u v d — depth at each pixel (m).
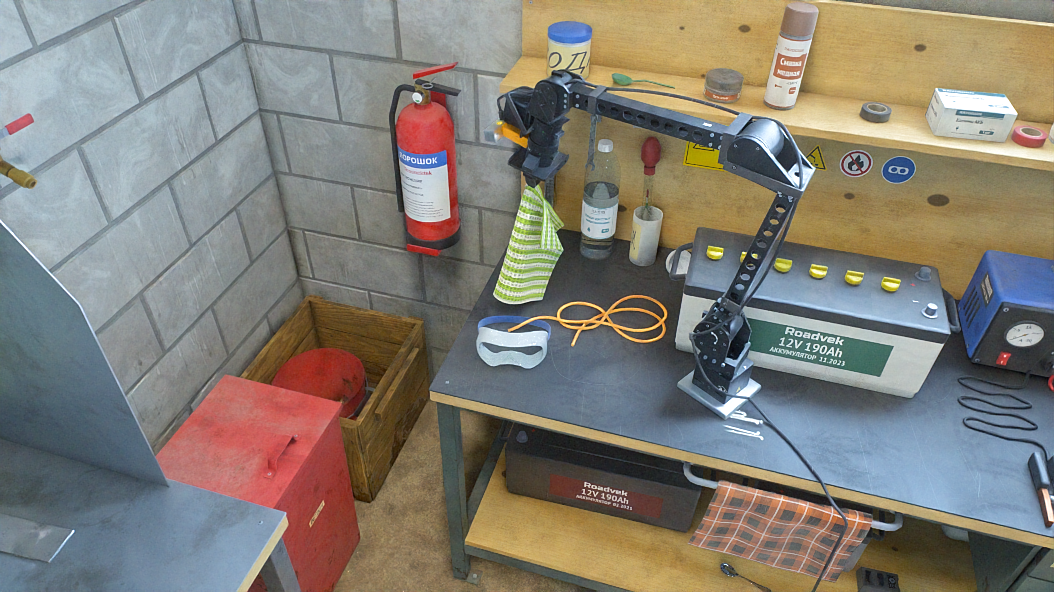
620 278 1.862
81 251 1.599
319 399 1.849
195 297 1.990
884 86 1.557
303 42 1.927
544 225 1.581
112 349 1.737
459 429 1.709
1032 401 1.561
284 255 2.376
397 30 1.834
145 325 1.827
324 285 2.484
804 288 1.530
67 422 1.257
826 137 1.487
